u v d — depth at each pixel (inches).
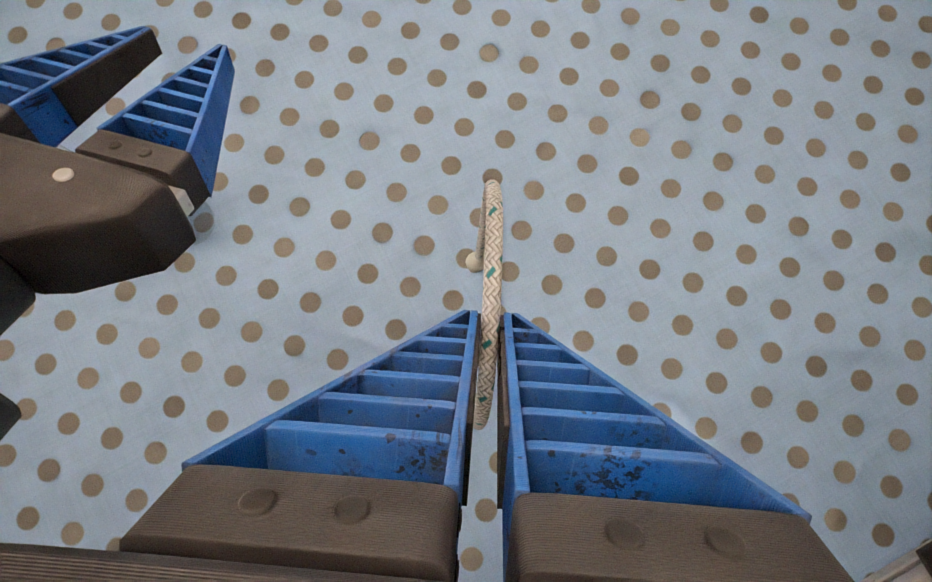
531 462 2.91
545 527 2.26
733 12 20.65
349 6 20.63
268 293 18.73
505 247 19.04
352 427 2.99
